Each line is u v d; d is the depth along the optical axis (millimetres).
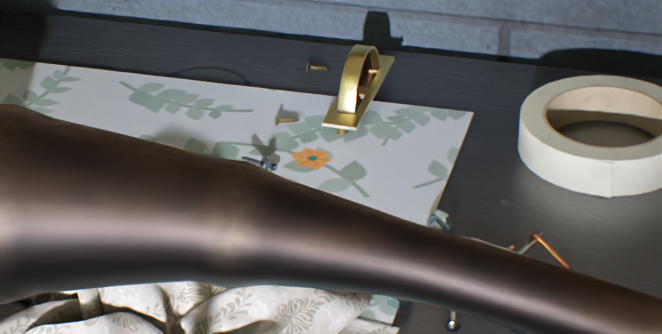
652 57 1214
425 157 1124
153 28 1304
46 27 1315
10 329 923
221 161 662
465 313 651
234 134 1161
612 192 1079
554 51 1235
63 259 652
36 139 657
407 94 1200
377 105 1184
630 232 1046
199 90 1214
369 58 1200
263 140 1153
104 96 1214
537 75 1213
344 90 1155
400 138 1146
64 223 647
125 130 1173
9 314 1008
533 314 639
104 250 650
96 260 653
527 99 1136
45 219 647
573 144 1086
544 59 1241
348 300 965
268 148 1144
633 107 1143
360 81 1202
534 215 1067
